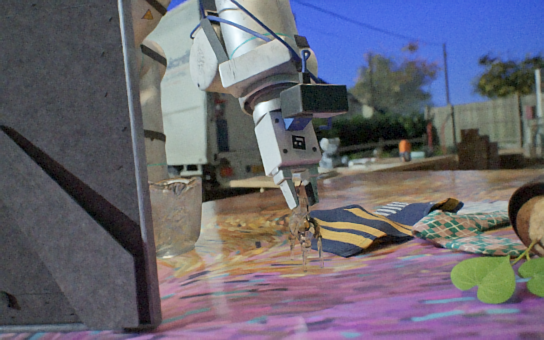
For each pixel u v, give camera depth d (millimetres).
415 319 358
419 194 1053
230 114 7583
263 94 572
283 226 808
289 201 545
